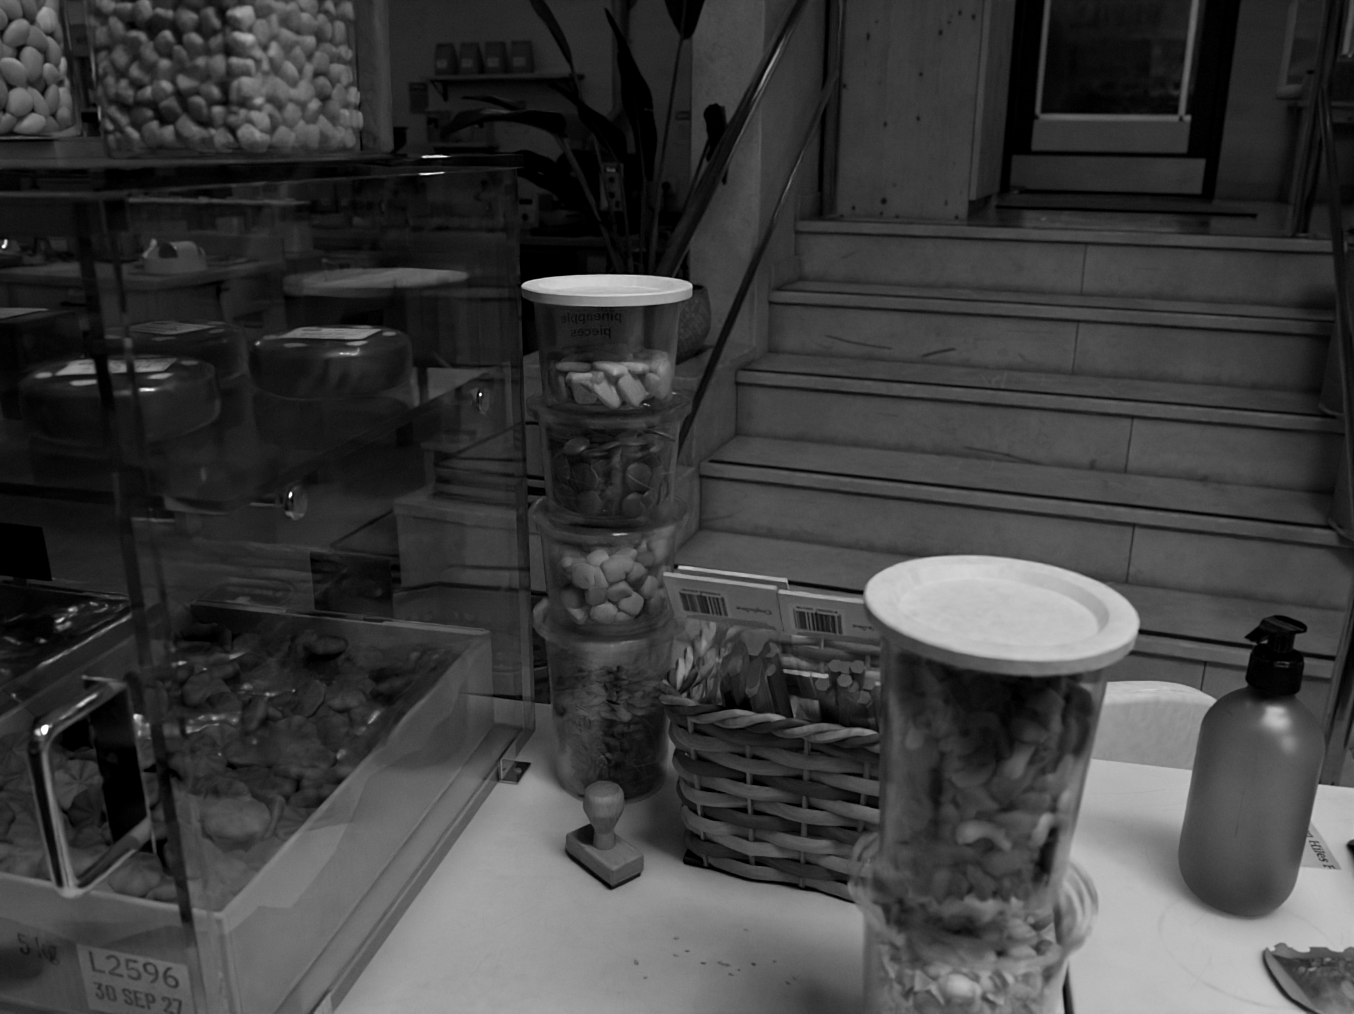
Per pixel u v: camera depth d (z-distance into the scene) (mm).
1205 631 2308
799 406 3021
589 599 795
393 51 6524
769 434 3074
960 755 479
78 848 633
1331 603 2414
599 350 785
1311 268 2979
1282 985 659
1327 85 2877
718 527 2888
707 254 3154
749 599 641
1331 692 1979
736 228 3103
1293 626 685
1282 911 730
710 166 2466
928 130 3465
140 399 608
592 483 770
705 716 717
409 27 6445
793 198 3383
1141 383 2922
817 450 2958
